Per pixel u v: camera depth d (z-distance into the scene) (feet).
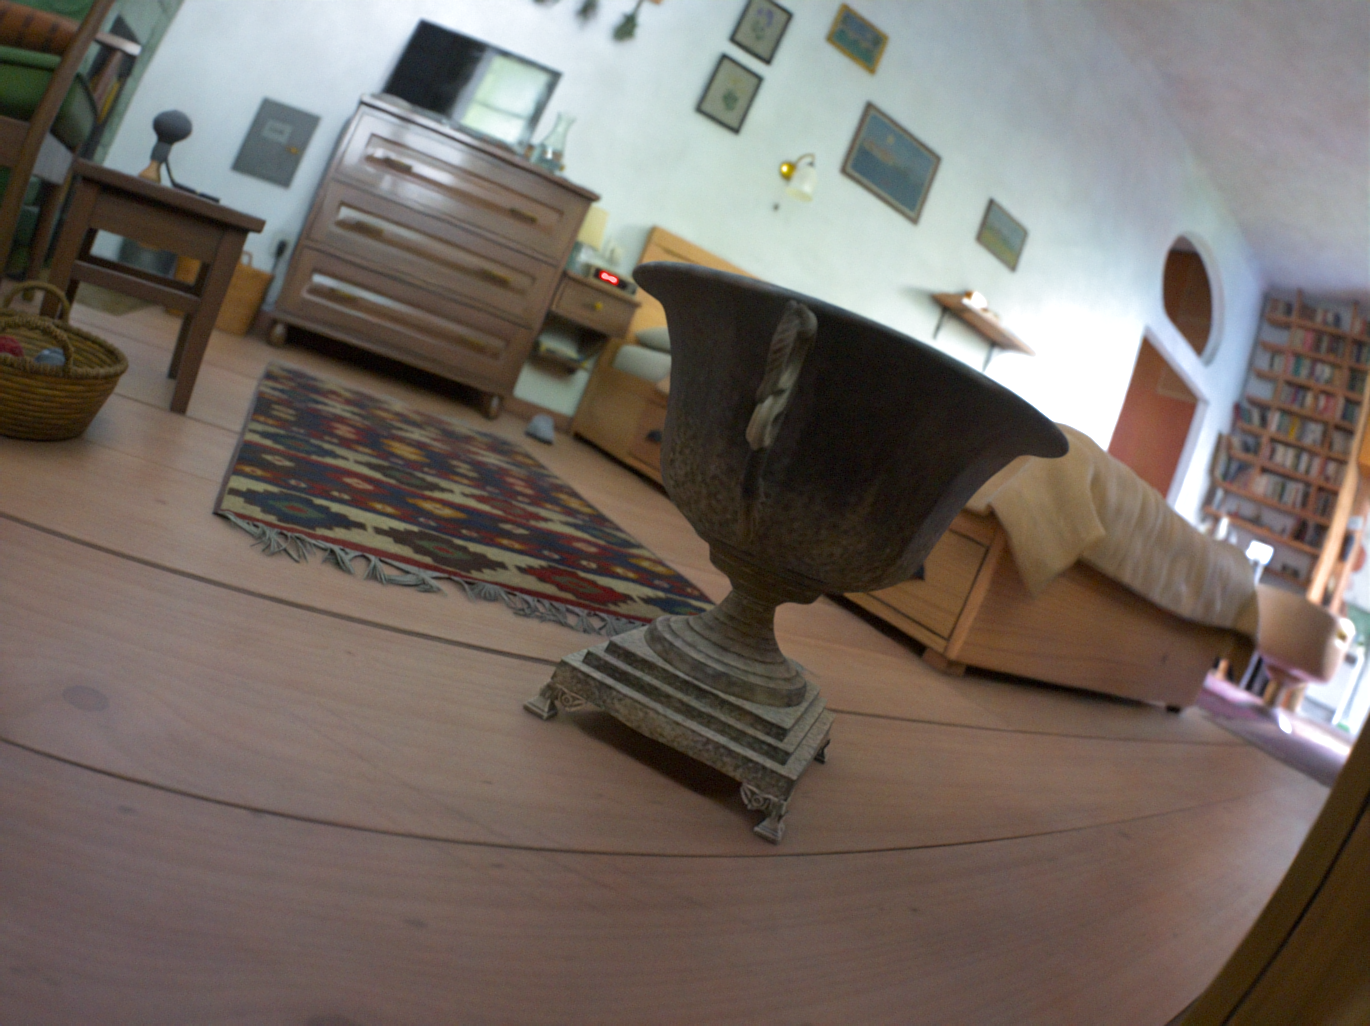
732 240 10.201
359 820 1.182
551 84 7.720
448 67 7.272
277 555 2.134
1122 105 13.249
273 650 1.597
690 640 1.998
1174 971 1.517
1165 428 20.827
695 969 1.151
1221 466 20.049
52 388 1.827
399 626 2.071
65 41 2.467
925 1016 1.176
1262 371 19.258
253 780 1.130
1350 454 15.369
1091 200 13.432
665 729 1.836
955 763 2.805
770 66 9.626
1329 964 0.570
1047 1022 1.217
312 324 6.856
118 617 1.347
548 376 9.605
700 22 8.976
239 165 6.999
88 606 1.310
